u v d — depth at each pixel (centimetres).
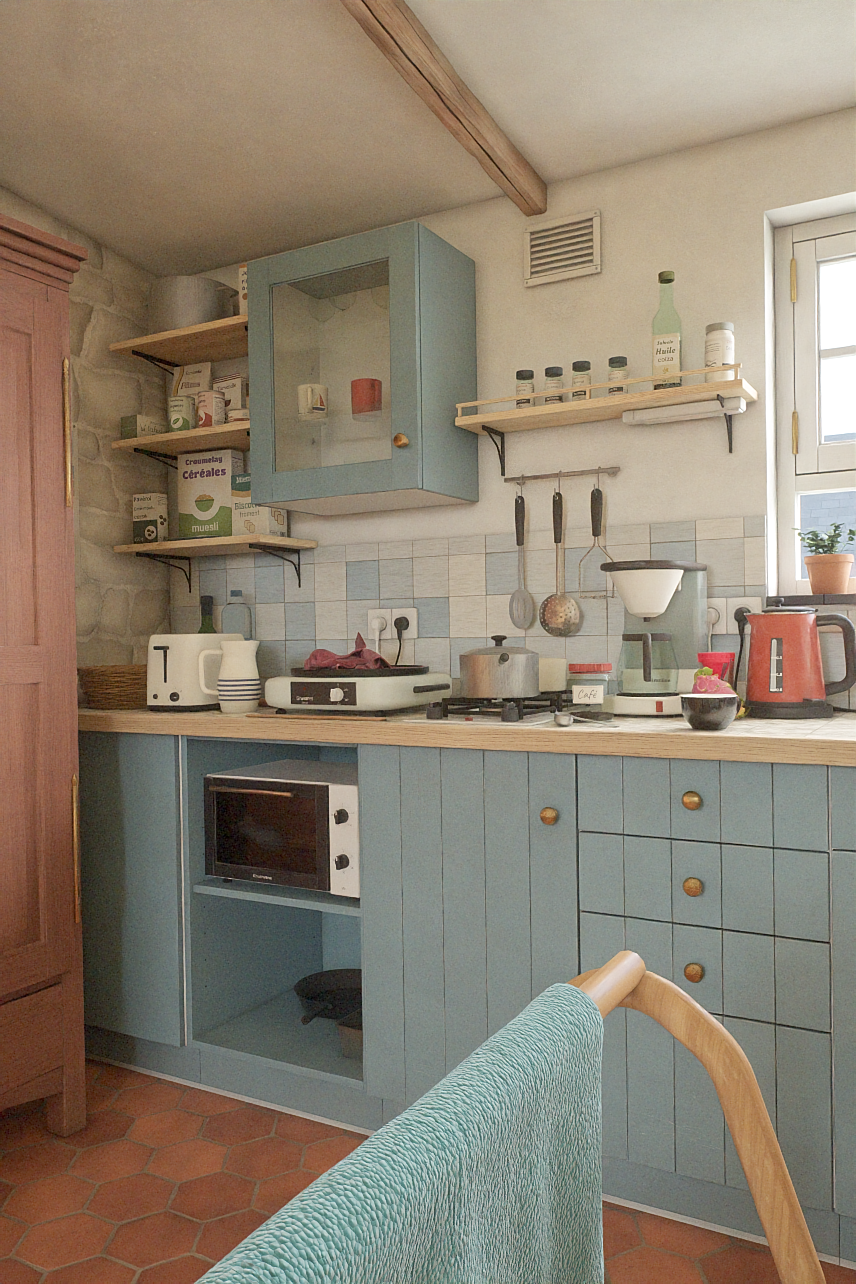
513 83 212.7
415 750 204.2
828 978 165.9
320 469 247.3
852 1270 170.5
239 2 193.2
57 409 217.4
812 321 230.1
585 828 186.4
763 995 171.1
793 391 232.4
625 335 240.6
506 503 256.9
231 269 300.0
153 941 241.3
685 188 232.9
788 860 168.7
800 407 231.7
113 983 248.3
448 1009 201.6
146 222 277.5
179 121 231.4
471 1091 43.1
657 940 180.1
